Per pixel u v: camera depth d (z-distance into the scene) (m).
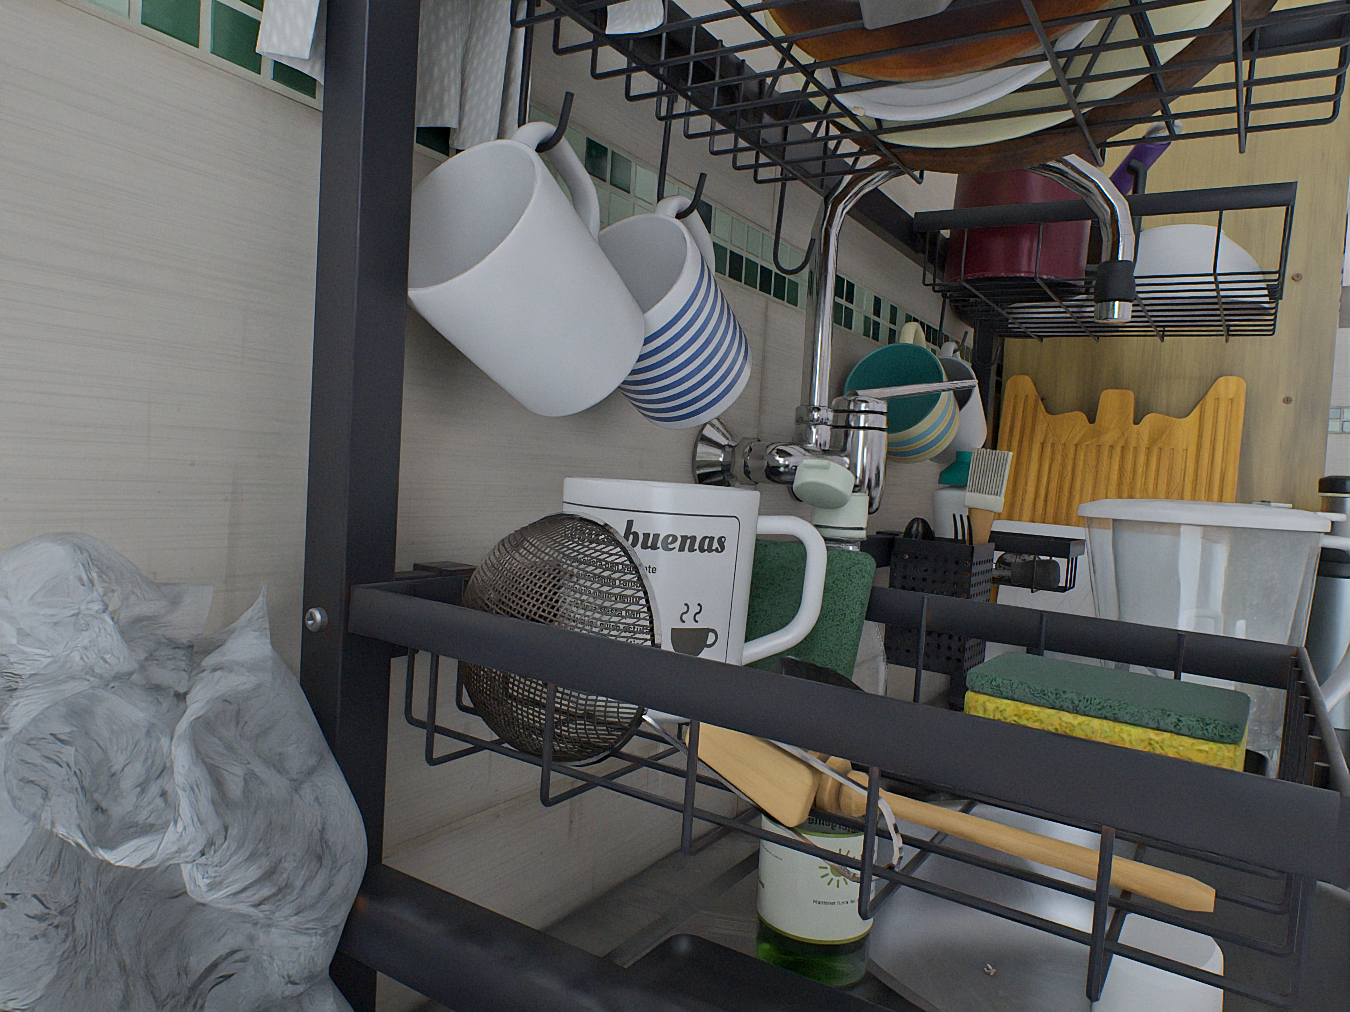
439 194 0.395
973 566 0.809
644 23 0.381
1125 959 0.336
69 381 0.302
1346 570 0.957
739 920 0.564
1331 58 1.116
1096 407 1.261
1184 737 0.312
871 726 0.227
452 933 0.310
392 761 0.430
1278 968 0.683
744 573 0.390
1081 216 0.758
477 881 0.484
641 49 0.481
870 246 0.891
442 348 0.438
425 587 0.366
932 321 1.071
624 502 0.366
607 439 0.554
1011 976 0.727
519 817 0.509
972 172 0.491
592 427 0.541
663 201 0.491
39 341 0.294
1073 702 0.331
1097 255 1.079
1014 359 1.321
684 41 0.497
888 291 0.941
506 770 0.497
